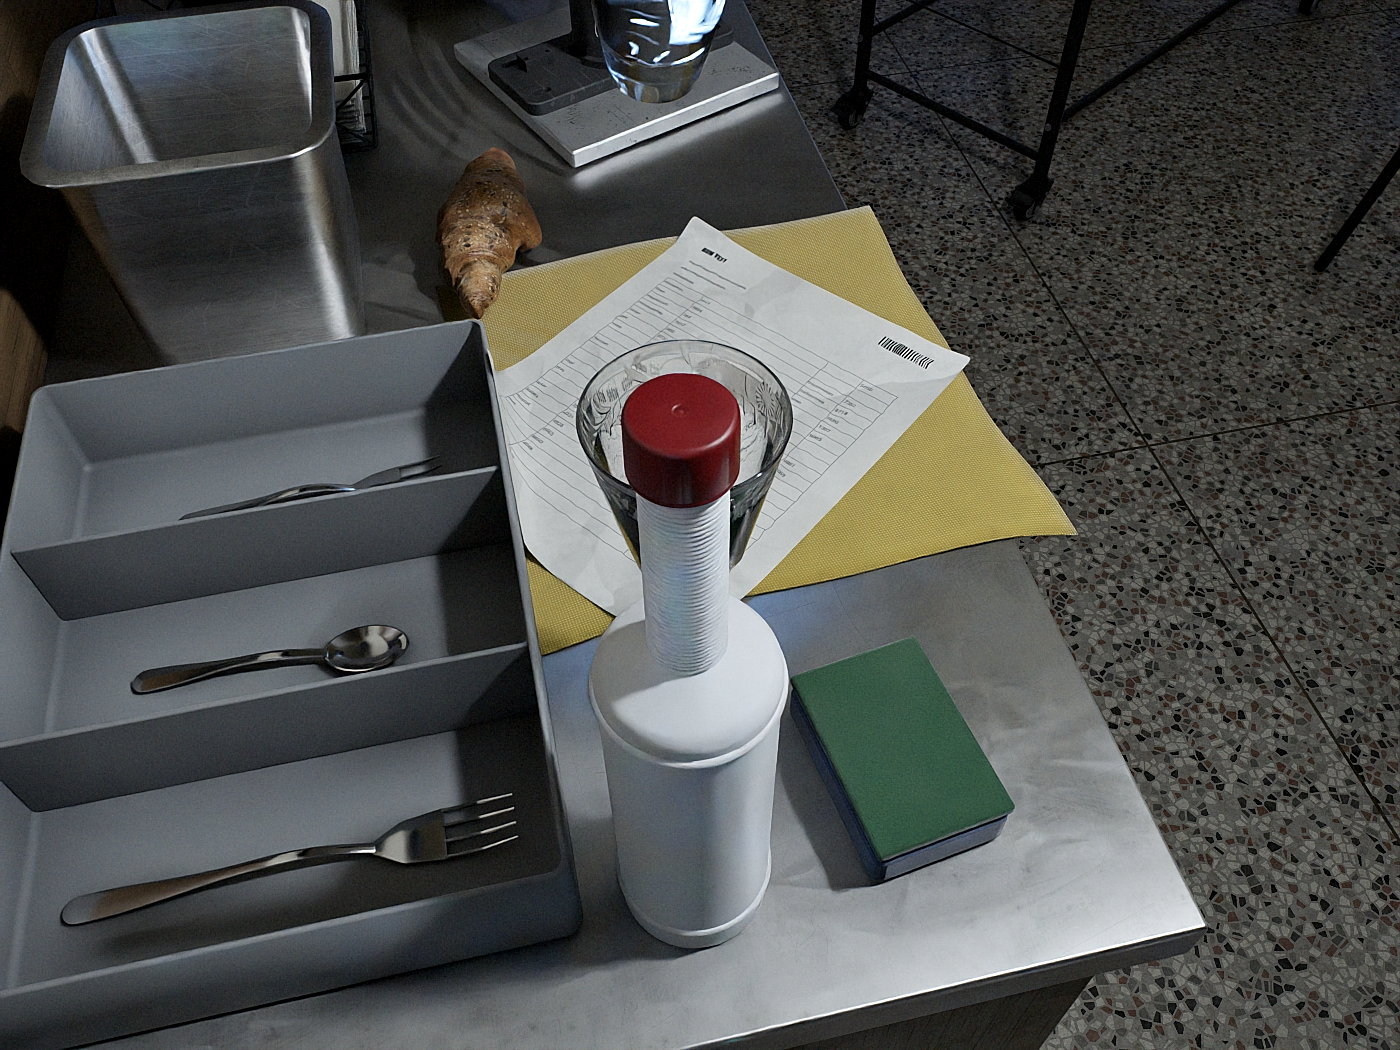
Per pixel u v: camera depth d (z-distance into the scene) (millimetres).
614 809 434
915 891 512
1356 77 2776
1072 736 559
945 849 509
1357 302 2267
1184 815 1601
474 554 627
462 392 690
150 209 627
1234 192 2495
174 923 503
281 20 716
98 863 521
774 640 385
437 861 518
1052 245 2388
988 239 2402
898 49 2879
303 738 537
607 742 389
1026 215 2414
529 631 520
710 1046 473
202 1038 476
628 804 410
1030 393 2119
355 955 463
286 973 462
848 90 2764
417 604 607
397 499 588
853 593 613
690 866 430
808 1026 479
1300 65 2812
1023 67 2820
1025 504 649
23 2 797
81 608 598
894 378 712
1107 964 506
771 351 728
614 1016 480
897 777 511
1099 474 1994
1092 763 550
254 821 532
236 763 541
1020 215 2413
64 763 511
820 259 786
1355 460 2008
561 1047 473
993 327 2232
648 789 389
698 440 286
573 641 595
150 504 653
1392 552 1882
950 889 512
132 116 737
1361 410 2083
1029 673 581
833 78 2798
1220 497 1959
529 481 659
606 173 853
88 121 691
